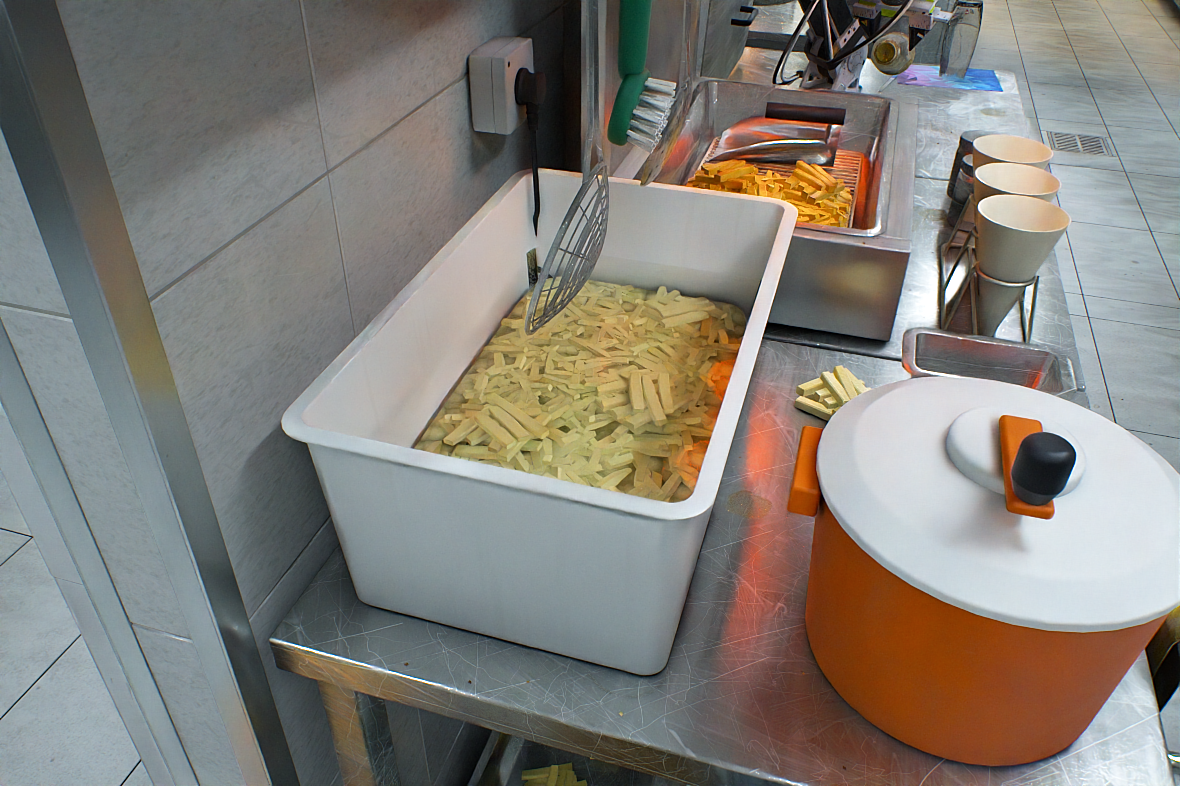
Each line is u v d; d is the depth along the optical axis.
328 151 0.739
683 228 1.041
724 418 0.682
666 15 1.354
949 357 1.044
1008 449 0.613
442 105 0.922
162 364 0.595
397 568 0.743
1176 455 2.358
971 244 1.365
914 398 0.715
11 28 0.449
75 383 0.594
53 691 1.750
